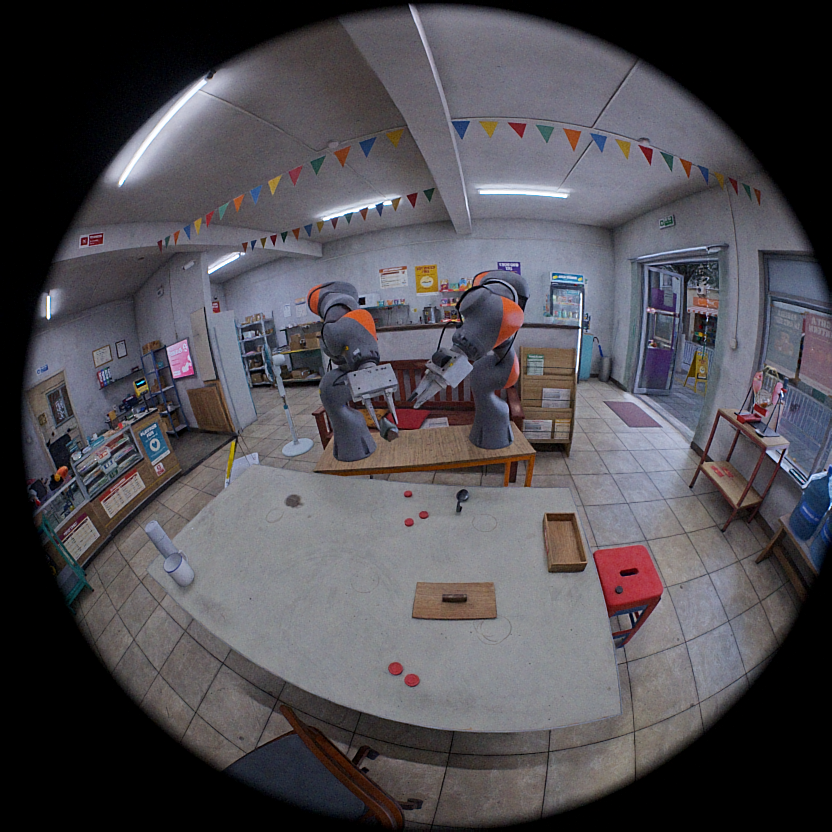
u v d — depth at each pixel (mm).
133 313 2662
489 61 477
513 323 642
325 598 556
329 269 4645
